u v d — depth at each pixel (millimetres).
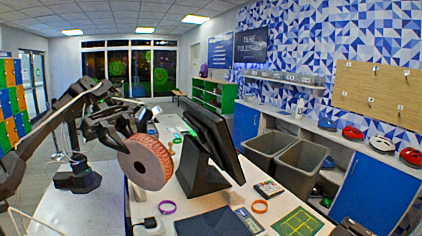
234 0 2555
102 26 3970
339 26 1316
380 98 1056
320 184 1688
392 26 844
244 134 2541
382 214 807
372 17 985
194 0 2642
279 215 541
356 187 1053
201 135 575
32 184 1486
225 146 498
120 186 808
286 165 926
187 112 724
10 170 180
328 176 1348
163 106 5843
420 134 745
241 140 2624
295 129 2032
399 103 899
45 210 528
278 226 490
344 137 1240
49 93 4433
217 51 3688
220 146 535
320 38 1553
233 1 2606
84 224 530
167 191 667
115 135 337
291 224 491
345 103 1390
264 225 503
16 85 2200
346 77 1347
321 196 1506
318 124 1510
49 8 1981
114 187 793
